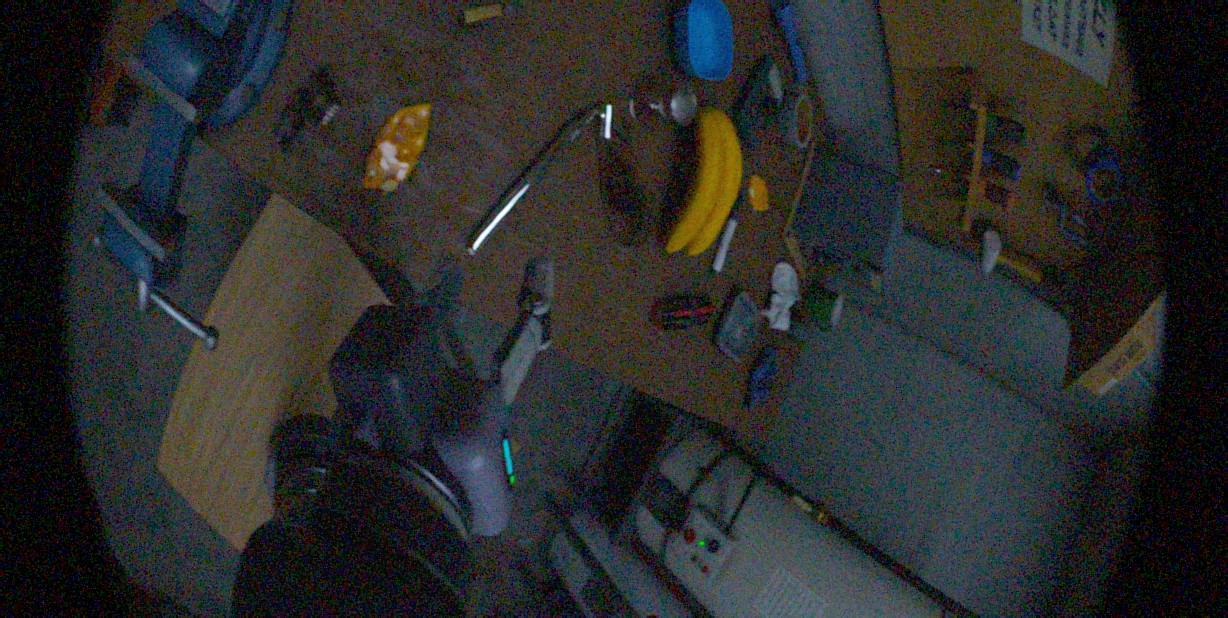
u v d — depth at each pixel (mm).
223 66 131
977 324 917
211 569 623
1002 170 377
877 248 630
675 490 1439
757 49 591
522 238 422
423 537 63
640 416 2088
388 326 80
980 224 595
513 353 129
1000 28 247
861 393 1564
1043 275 417
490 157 373
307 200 262
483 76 343
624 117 462
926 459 1212
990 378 1055
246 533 347
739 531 1222
